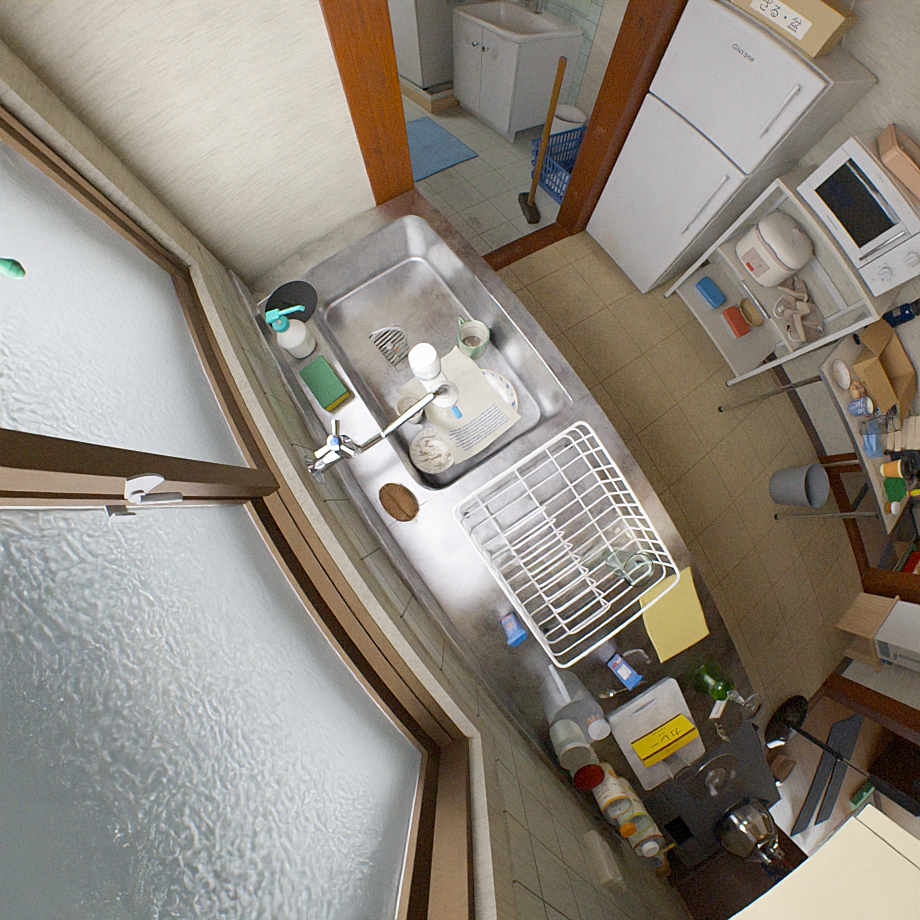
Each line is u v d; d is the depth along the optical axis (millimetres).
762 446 1543
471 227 1664
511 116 1500
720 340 1474
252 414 510
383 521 742
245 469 419
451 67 1549
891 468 772
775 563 1485
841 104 446
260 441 505
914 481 821
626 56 659
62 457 158
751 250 1009
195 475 309
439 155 1714
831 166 537
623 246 1467
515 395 920
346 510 603
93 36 170
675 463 1542
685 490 1530
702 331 1602
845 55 372
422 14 1109
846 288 925
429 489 750
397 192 849
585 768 584
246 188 582
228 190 558
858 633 1243
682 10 459
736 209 998
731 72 504
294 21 304
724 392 1571
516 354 868
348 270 886
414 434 939
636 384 1578
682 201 1011
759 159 642
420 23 1163
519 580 728
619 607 718
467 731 463
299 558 489
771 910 101
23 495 138
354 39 379
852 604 1430
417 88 1641
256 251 765
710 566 1494
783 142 574
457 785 354
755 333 1478
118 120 286
